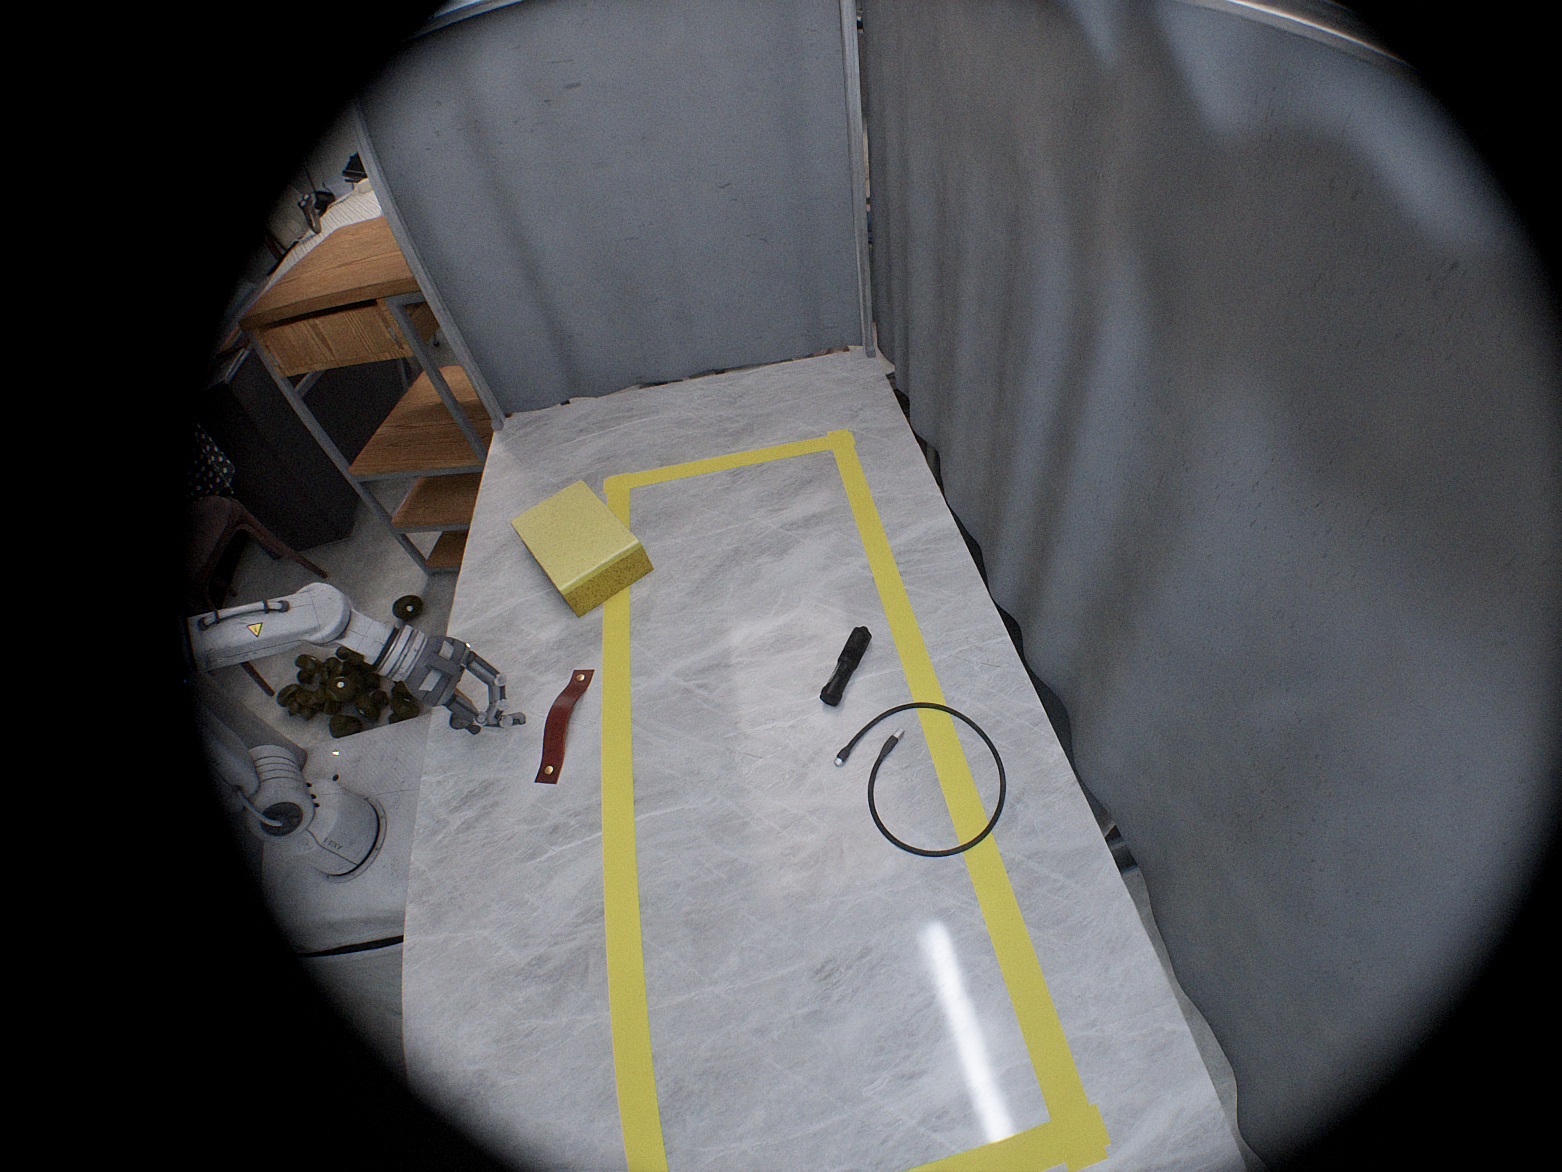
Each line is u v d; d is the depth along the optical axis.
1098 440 0.513
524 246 0.971
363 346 1.288
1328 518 0.308
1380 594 0.283
